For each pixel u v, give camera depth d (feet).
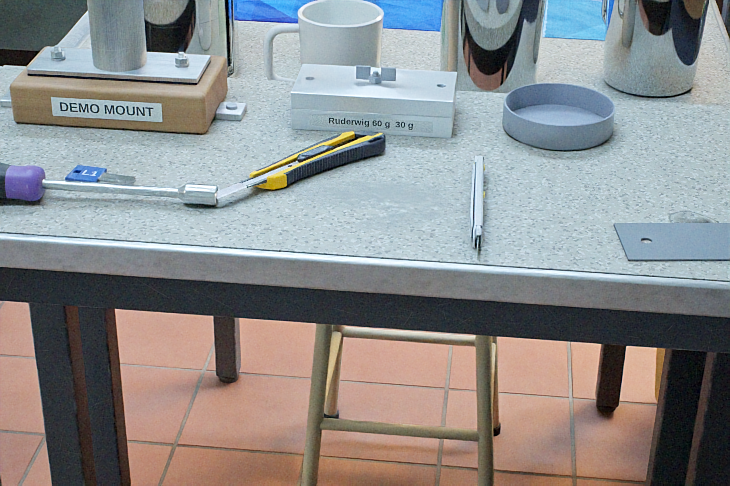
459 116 3.609
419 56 4.551
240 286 3.102
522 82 4.037
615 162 3.367
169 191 3.102
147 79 3.479
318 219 3.070
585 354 7.329
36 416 6.750
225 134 3.480
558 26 4.831
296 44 4.635
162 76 3.472
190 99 3.425
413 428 5.754
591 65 4.502
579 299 2.887
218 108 3.581
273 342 7.386
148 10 4.100
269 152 3.387
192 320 7.573
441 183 3.246
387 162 3.346
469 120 3.586
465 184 3.243
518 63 3.992
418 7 4.992
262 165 3.319
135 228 3.018
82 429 4.295
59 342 4.096
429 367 7.193
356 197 3.167
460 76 4.031
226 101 3.675
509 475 6.395
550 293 2.888
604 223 3.075
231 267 2.944
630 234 3.016
